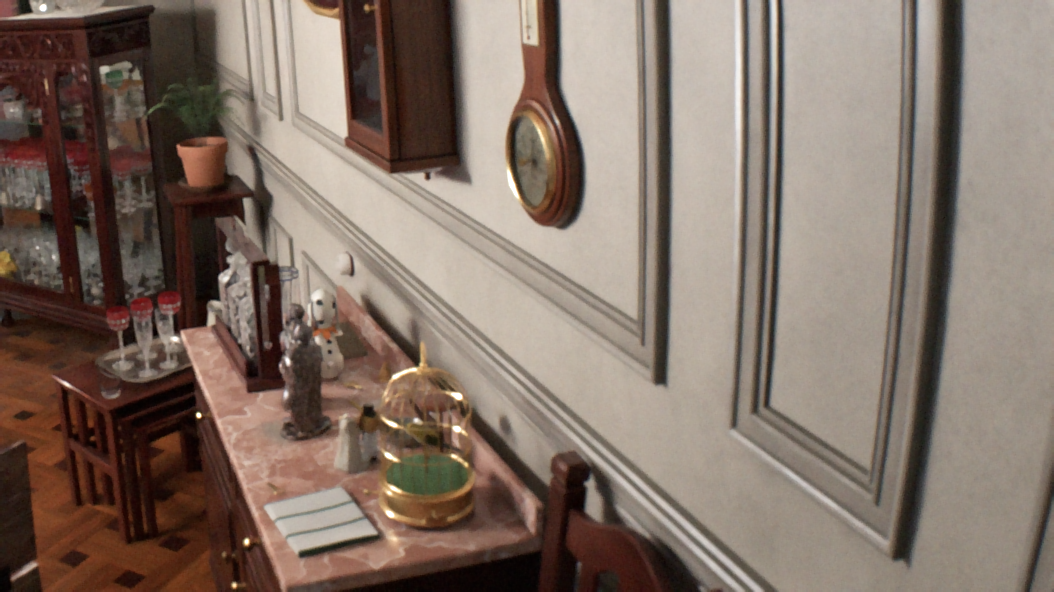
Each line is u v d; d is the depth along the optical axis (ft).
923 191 2.826
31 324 18.040
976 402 2.675
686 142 4.153
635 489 4.686
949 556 2.782
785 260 3.582
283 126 11.723
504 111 5.926
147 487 11.008
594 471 5.148
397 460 5.813
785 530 3.668
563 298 5.387
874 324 3.128
